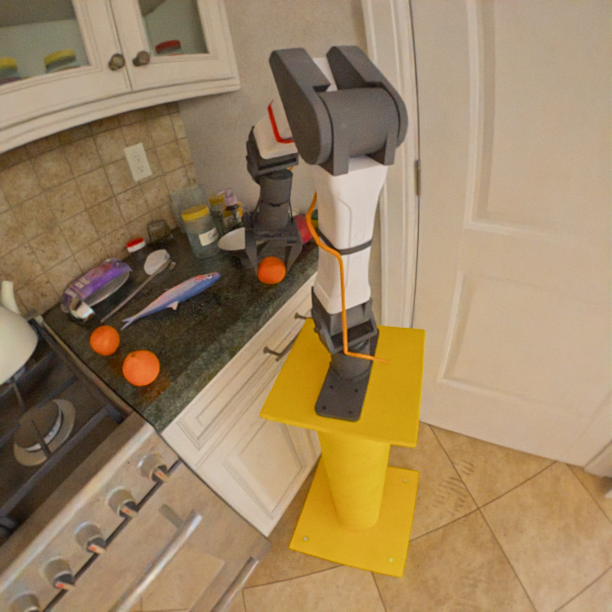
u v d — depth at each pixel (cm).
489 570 71.4
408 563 80.6
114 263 75.7
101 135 74.5
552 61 39.0
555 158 49.5
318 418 43.2
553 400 81.9
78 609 28.1
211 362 48.9
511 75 45.2
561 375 75.8
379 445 53.2
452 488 98.8
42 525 25.3
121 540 35.5
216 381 54.8
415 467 109.4
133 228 92.8
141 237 88.7
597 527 68.5
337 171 24.6
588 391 72.4
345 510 78.3
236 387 60.1
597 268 55.4
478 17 41.7
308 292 78.6
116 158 81.0
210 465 57.6
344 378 47.3
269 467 79.1
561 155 48.4
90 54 41.4
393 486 103.8
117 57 43.3
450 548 81.2
